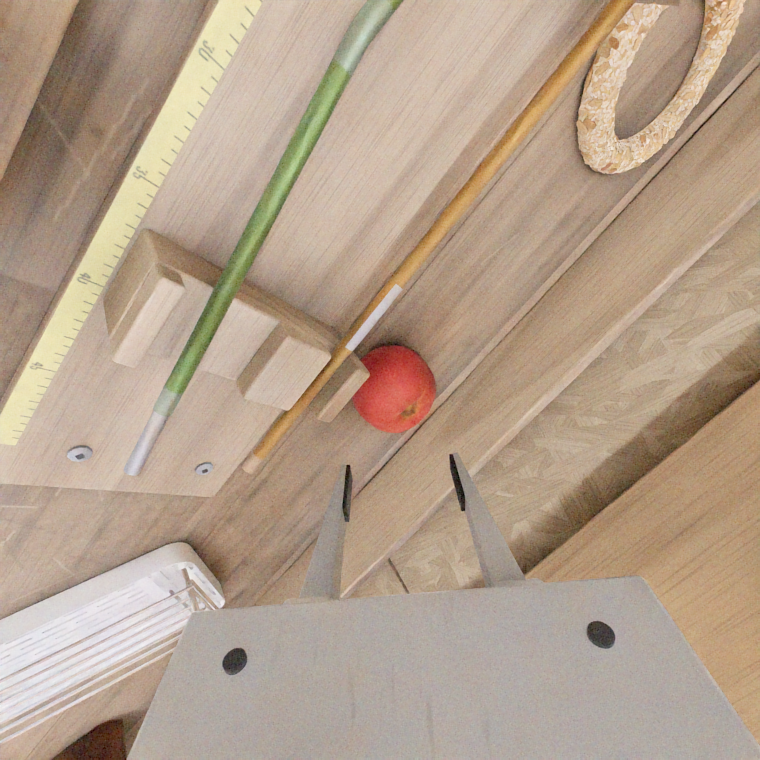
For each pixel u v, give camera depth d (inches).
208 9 5.63
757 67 12.16
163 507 12.15
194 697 3.87
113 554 12.43
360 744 3.37
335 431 13.87
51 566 11.49
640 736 3.18
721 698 3.33
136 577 12.59
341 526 7.09
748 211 12.06
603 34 6.75
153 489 10.80
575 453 13.33
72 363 7.66
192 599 12.78
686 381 11.97
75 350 7.53
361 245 9.04
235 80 6.12
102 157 6.33
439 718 3.46
